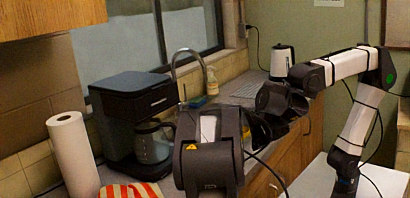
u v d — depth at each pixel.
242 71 2.217
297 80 0.686
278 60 1.932
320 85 0.691
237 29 2.123
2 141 0.846
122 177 1.027
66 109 1.042
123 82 0.994
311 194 0.877
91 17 0.765
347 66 0.727
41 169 0.955
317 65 0.692
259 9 2.144
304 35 2.044
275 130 0.758
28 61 0.906
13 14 0.587
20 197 0.892
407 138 1.494
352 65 0.734
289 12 2.047
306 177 0.962
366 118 0.803
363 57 0.742
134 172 1.000
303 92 0.671
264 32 2.179
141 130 0.993
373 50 0.747
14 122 0.877
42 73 0.952
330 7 1.906
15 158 0.876
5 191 0.852
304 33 2.040
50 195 0.929
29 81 0.914
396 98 1.867
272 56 1.956
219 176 0.372
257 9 2.152
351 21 1.869
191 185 0.373
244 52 2.222
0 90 0.835
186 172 0.370
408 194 1.572
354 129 0.801
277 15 2.094
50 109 0.986
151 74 1.067
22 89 0.894
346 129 0.822
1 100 0.839
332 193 0.857
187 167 0.371
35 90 0.934
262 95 0.672
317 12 1.956
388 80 0.775
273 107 0.656
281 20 2.091
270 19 2.127
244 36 2.124
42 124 0.961
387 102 1.903
